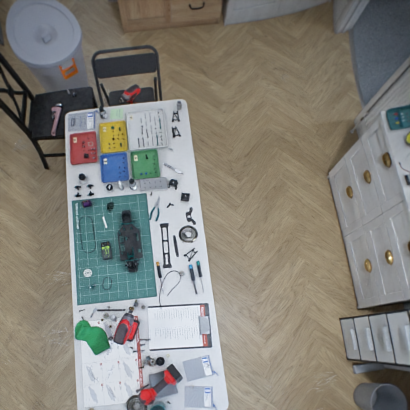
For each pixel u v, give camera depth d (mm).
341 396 2143
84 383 1477
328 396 2145
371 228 1957
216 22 2799
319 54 2720
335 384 2160
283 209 2423
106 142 1728
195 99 2633
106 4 2864
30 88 2693
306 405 2137
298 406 2136
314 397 2146
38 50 2126
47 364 2218
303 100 2623
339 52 2718
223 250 2365
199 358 1494
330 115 2591
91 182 1685
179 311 1537
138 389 1458
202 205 2440
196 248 1604
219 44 2758
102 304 1553
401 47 2697
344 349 2207
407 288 1684
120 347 1508
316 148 2526
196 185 1673
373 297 2018
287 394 2154
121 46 2770
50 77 2250
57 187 2489
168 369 1372
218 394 1461
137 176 1684
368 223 1982
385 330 1702
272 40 2760
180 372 1483
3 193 2487
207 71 2694
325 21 2779
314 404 2137
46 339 2253
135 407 1455
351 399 2137
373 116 2231
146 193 1666
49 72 2189
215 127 2575
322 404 2136
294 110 2602
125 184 1680
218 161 2513
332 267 2326
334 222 2396
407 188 1612
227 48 2747
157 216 1631
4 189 2494
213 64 2710
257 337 2233
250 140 2546
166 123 1751
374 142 1812
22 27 2159
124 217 1602
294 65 2701
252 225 2401
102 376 1482
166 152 1714
